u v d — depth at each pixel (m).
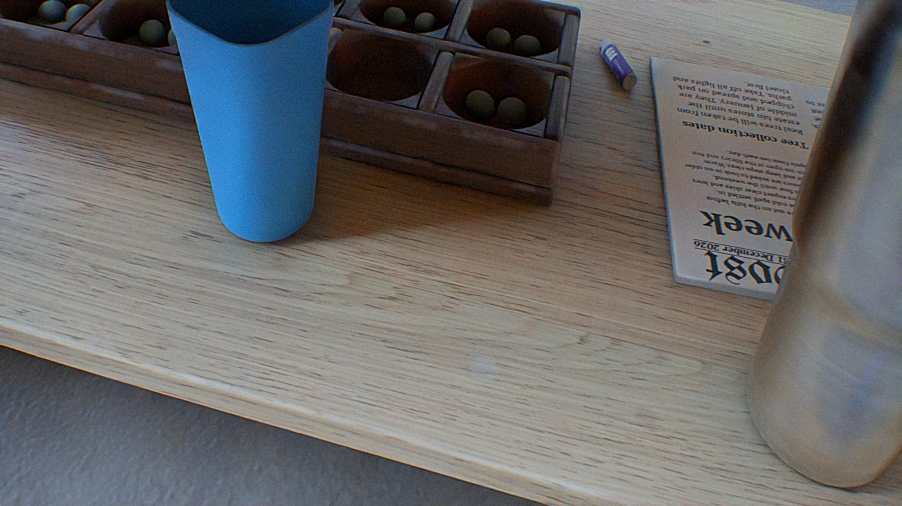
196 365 0.334
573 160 0.459
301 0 0.366
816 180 0.272
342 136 0.433
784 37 0.591
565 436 0.323
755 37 0.587
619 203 0.434
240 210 0.373
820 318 0.282
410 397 0.331
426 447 0.316
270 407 0.326
